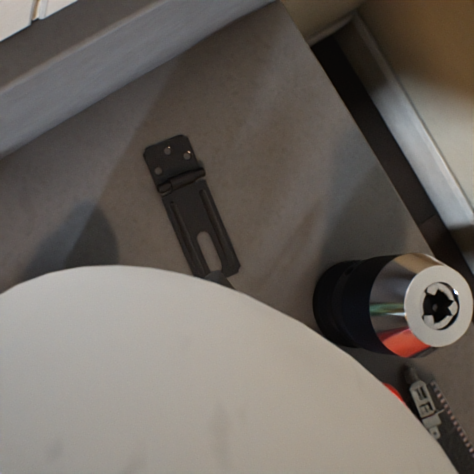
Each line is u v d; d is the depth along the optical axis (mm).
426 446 64
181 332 57
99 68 353
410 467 57
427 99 1396
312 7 918
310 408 55
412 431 64
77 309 58
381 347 421
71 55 292
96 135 450
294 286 484
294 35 494
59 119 425
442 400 512
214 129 473
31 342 53
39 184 439
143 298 61
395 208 509
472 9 1162
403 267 405
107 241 449
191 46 464
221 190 472
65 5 285
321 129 496
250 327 62
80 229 445
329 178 495
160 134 463
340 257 495
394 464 55
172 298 62
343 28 1463
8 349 53
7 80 281
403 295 393
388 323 401
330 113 498
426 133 1446
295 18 928
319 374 60
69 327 55
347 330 447
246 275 474
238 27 482
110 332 55
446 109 1366
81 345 53
